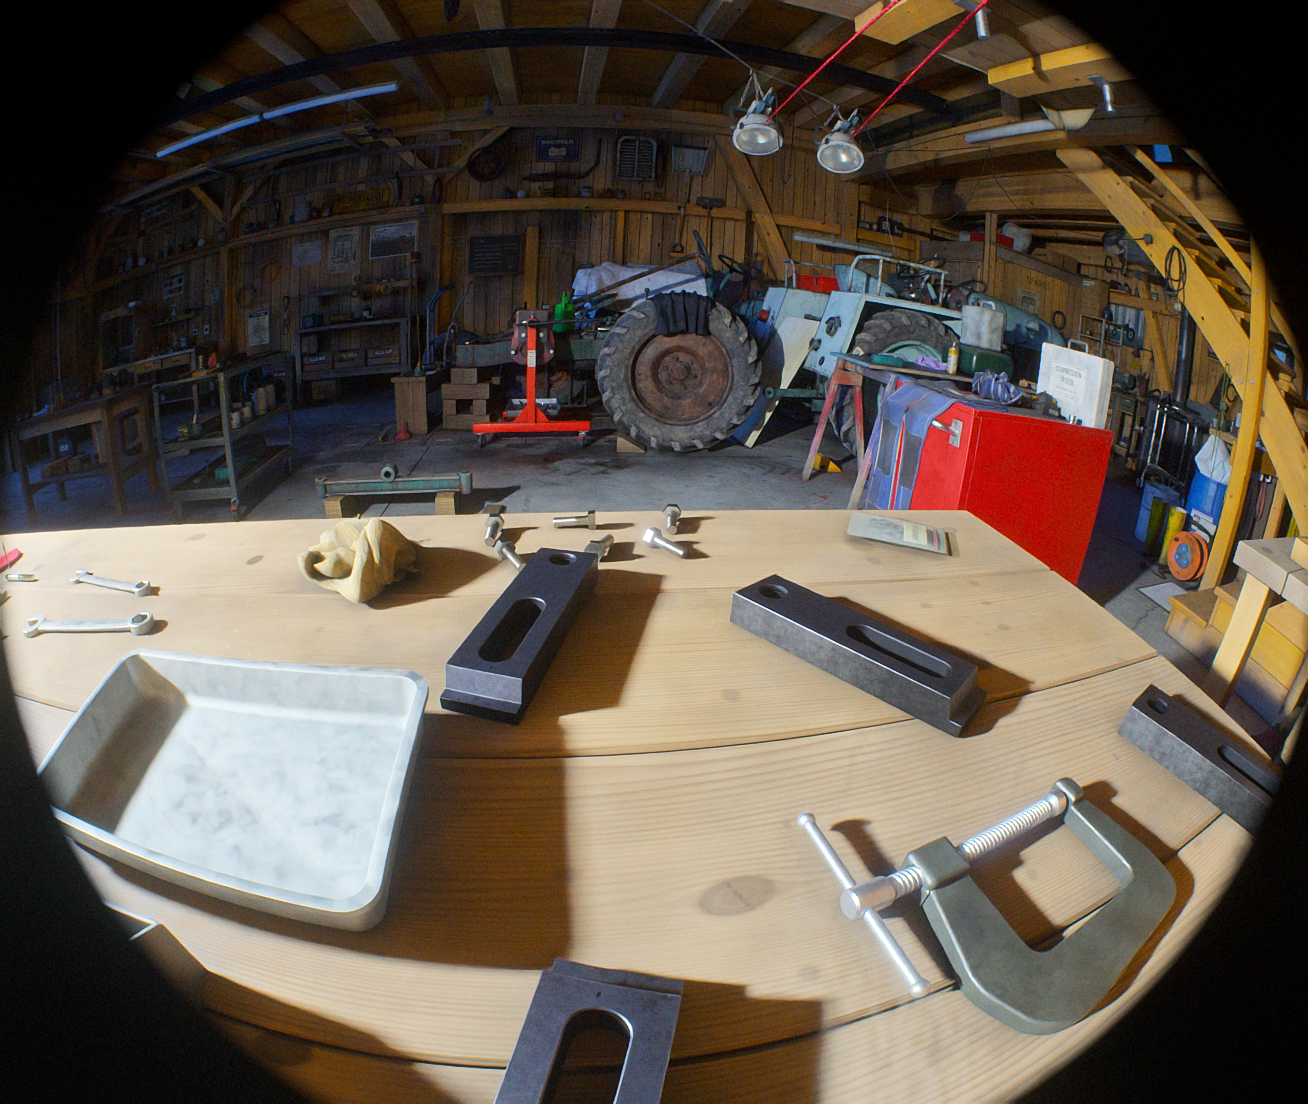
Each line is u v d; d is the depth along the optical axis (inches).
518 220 245.04
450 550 21.74
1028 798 10.94
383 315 250.87
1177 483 154.51
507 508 120.49
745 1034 6.57
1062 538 71.89
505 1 115.90
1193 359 177.79
